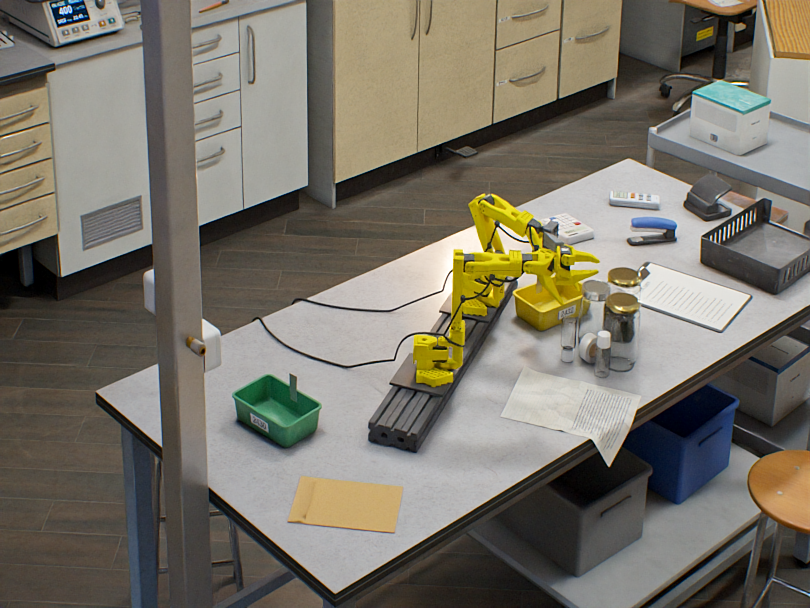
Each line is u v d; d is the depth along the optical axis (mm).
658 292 3892
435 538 3006
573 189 4450
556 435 3312
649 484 4254
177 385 2959
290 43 6072
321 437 3283
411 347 3629
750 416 4773
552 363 3579
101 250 5682
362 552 2939
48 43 5398
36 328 5492
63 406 5045
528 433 3317
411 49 6483
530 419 3363
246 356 3573
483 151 7016
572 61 7292
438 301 3832
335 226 6287
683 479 4176
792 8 6081
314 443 3263
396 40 6404
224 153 5981
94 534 4448
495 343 3655
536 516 3983
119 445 4853
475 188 6653
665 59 8027
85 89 5440
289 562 2933
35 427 4931
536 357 3602
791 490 3711
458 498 3101
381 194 6575
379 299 3834
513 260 3292
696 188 4342
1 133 5160
